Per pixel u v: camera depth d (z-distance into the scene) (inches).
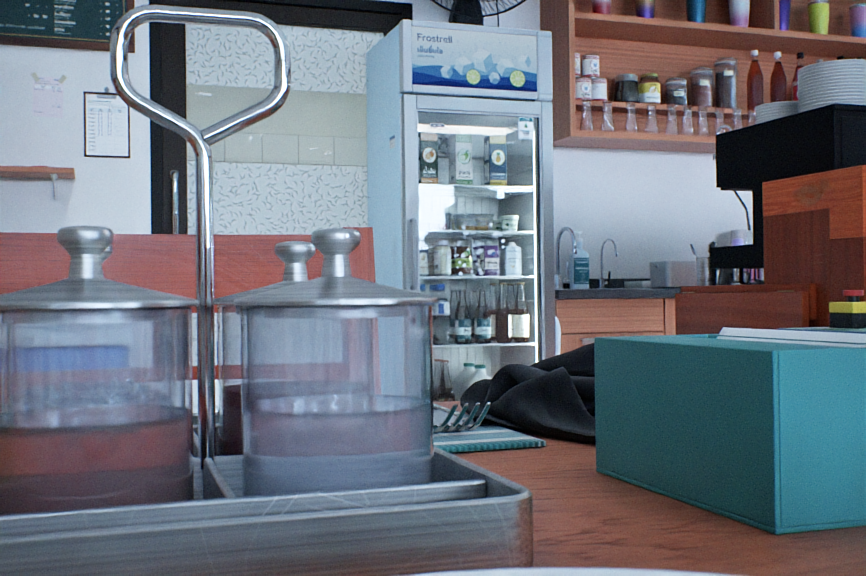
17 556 8.76
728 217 185.55
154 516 10.49
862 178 89.94
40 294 10.84
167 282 39.40
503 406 22.64
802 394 12.85
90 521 10.29
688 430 14.60
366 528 9.74
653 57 180.25
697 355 14.36
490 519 10.15
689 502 14.59
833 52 189.14
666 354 15.16
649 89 174.96
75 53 145.02
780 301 98.31
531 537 10.48
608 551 11.99
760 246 105.85
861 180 90.03
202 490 13.55
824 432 12.95
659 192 180.78
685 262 163.60
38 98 143.28
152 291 11.62
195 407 24.20
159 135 148.54
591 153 176.34
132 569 9.06
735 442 13.50
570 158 174.98
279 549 9.48
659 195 180.78
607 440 16.99
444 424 20.96
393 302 11.67
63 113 144.40
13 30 142.05
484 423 22.70
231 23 13.72
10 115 142.08
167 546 9.16
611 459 16.86
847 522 13.05
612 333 159.37
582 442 20.86
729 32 173.69
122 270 38.81
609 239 170.88
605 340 17.02
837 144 95.38
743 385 13.32
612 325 159.38
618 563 11.45
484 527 10.13
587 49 175.90
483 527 10.12
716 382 13.91
